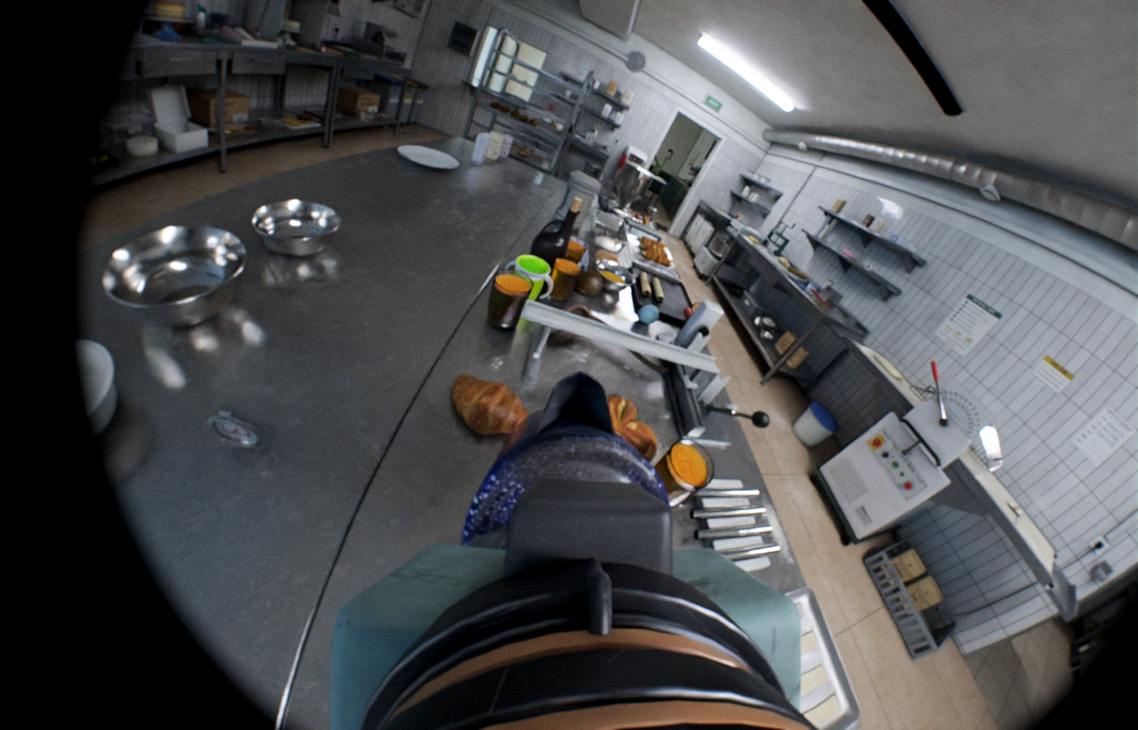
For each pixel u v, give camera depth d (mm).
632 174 1352
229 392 214
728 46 2858
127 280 148
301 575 153
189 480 130
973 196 1923
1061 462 977
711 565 64
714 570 61
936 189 2243
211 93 1046
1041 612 693
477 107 4022
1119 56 448
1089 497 775
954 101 1459
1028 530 827
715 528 412
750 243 3552
